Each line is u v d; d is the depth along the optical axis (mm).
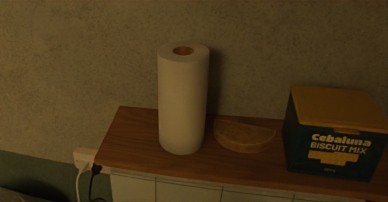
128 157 671
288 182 544
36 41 865
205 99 615
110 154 686
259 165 595
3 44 911
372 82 607
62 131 987
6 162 1171
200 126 632
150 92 813
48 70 896
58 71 885
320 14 590
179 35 719
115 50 794
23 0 821
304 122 510
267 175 568
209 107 773
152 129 747
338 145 503
